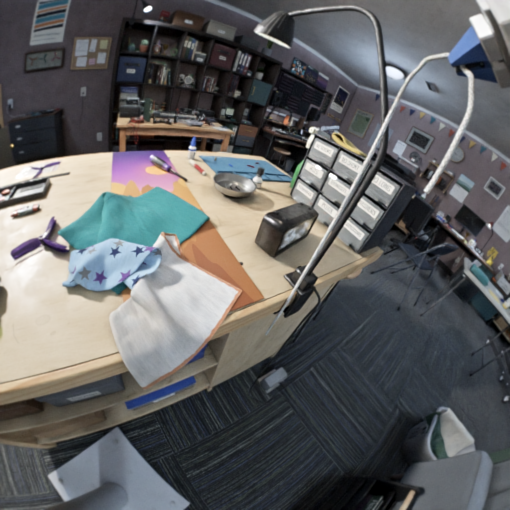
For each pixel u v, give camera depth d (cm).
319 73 296.1
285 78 276.7
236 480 57.4
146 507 35.7
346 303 164.1
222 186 46.9
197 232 36.3
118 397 38.1
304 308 68.6
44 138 122.3
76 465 35.3
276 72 229.7
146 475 46.5
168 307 22.6
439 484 35.6
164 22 120.9
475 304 245.4
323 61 279.1
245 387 93.0
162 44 146.1
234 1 135.4
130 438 56.2
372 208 44.3
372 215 44.7
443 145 270.3
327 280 39.2
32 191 27.6
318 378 107.9
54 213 26.7
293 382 102.3
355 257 48.7
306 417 88.5
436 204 311.6
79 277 19.7
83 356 15.4
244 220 44.6
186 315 23.5
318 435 81.9
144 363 18.4
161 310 21.0
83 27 82.3
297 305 35.7
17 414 18.4
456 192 275.5
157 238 30.9
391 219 48.0
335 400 99.4
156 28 116.4
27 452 25.5
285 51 238.0
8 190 23.4
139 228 30.0
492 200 225.1
